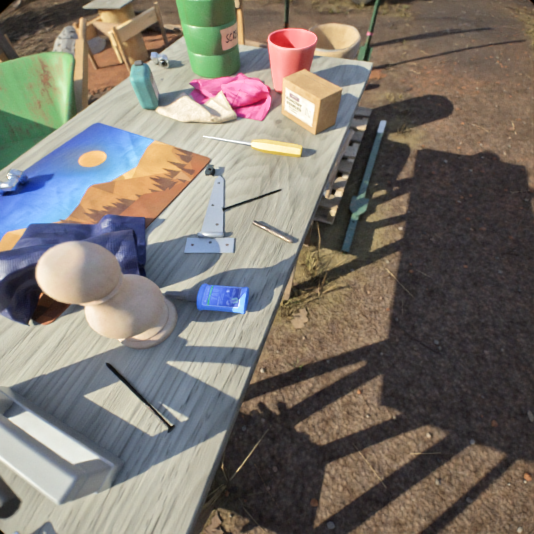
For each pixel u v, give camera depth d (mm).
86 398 297
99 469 230
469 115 1927
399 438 915
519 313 1142
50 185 475
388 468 875
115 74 2295
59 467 206
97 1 2101
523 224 1403
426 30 2752
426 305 1163
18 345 329
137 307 266
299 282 1227
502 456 884
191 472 262
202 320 342
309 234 1205
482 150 1720
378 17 2946
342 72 693
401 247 1334
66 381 306
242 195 464
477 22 2895
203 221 433
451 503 824
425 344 1074
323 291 1203
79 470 212
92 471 221
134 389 297
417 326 1115
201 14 576
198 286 369
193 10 572
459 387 993
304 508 820
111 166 502
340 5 3160
